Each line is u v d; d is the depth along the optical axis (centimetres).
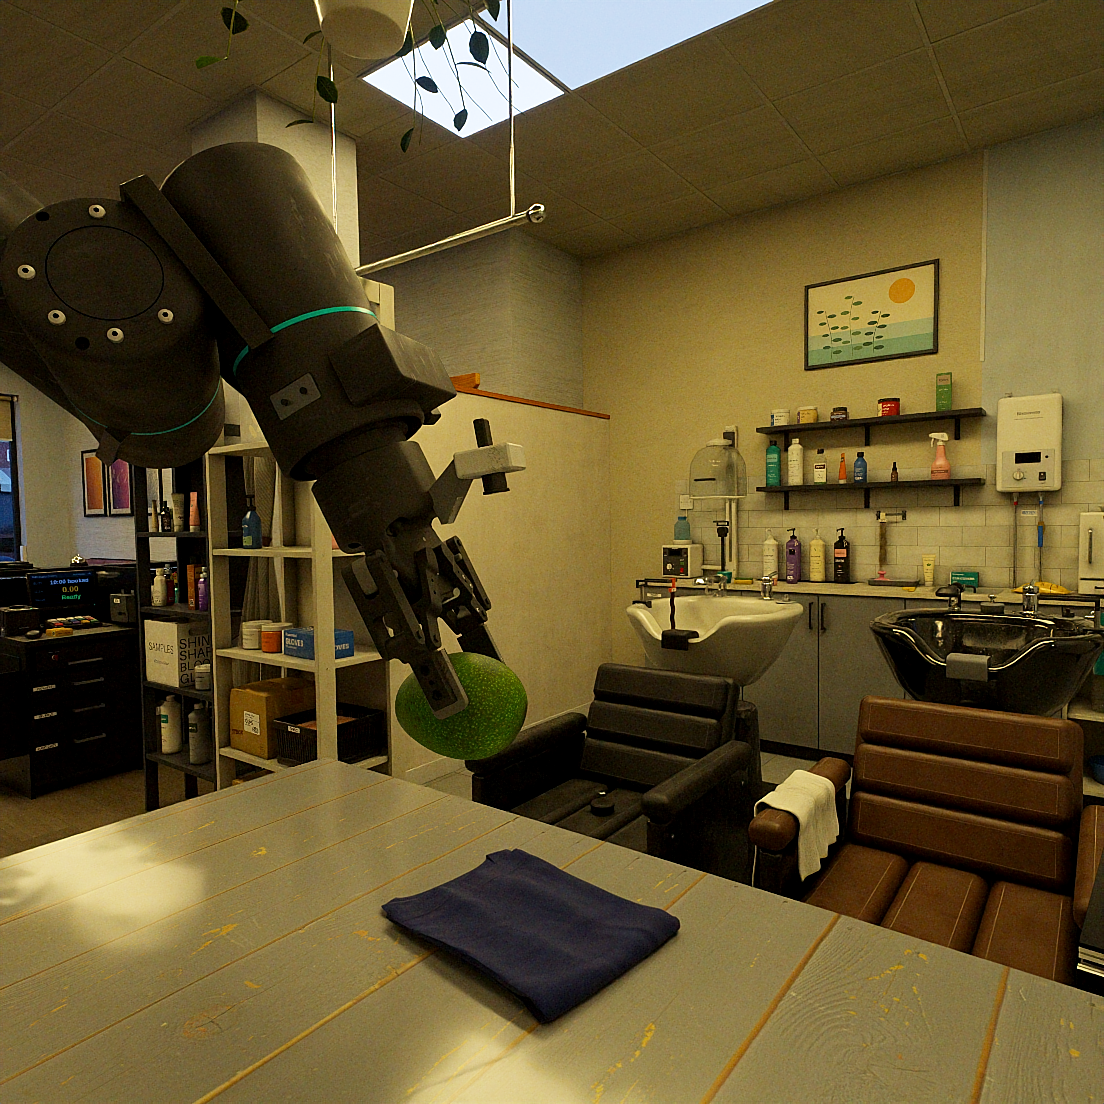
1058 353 345.9
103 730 374.0
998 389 360.3
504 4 251.1
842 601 367.2
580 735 241.5
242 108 304.7
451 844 86.9
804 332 411.4
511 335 441.7
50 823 321.6
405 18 111.0
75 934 69.7
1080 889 127.9
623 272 480.1
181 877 80.3
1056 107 324.7
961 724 178.9
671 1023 55.9
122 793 355.2
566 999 57.1
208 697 297.3
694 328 452.5
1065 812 162.6
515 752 212.1
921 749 183.2
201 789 358.1
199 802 101.6
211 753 329.1
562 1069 51.5
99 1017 58.0
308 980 61.9
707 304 446.8
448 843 87.2
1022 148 350.9
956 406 371.1
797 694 382.6
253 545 265.1
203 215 44.1
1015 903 155.1
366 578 41.7
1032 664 184.8
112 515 757.0
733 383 439.3
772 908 71.9
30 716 348.8
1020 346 354.4
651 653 254.0
